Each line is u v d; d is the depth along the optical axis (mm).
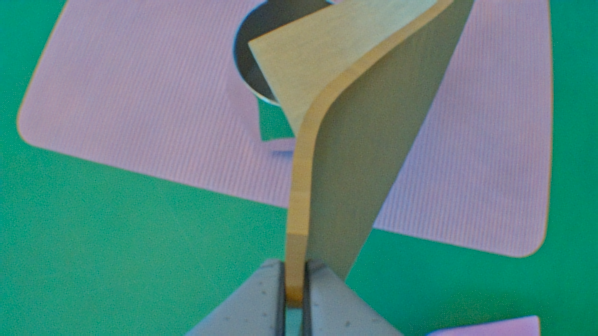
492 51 355
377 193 179
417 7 224
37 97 326
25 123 320
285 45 238
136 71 335
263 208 316
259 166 321
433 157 329
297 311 114
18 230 302
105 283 297
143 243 306
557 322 304
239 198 317
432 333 291
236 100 271
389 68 123
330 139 115
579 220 325
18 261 296
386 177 178
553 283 311
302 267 93
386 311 302
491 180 326
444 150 330
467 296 307
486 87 346
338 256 171
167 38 343
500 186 326
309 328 89
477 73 349
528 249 314
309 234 131
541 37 363
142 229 308
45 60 334
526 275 312
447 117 337
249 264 306
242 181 317
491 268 313
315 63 238
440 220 317
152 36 343
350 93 110
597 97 355
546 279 312
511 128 338
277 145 283
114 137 321
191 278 302
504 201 323
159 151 320
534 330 292
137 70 335
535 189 326
